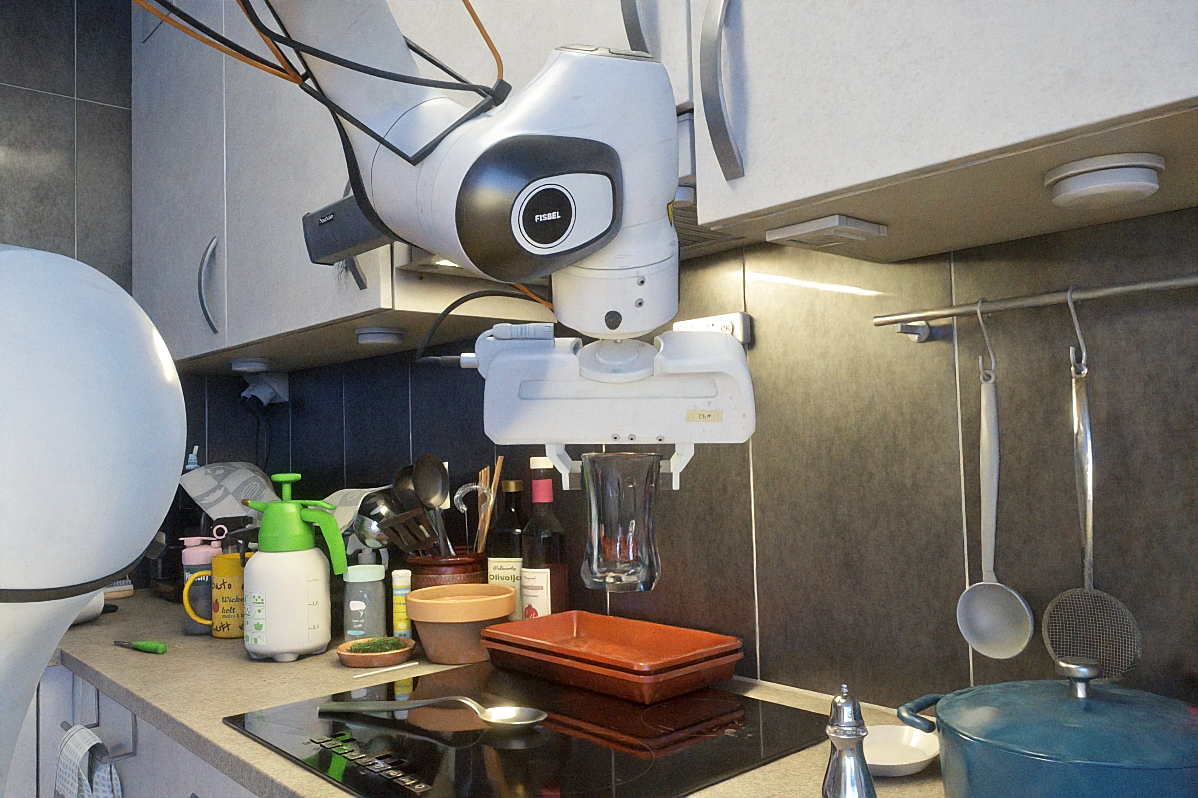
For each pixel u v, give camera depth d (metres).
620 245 0.598
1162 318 0.907
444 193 0.529
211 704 1.245
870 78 0.769
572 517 1.568
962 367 1.059
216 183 1.896
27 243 2.187
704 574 1.346
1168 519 0.902
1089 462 0.911
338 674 1.391
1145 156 0.706
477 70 1.198
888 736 0.999
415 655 1.503
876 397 1.140
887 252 1.065
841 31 0.791
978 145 0.700
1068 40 0.652
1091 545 0.906
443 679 1.318
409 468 1.743
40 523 0.223
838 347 1.181
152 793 1.328
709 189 0.900
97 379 0.233
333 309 1.497
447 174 0.528
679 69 0.931
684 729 1.058
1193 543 0.886
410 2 1.326
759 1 0.857
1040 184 0.790
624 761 0.958
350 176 0.617
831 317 1.190
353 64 0.544
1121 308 0.935
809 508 1.212
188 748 1.147
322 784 0.934
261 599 1.477
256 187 1.739
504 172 0.516
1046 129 0.663
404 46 0.581
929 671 1.085
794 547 1.229
